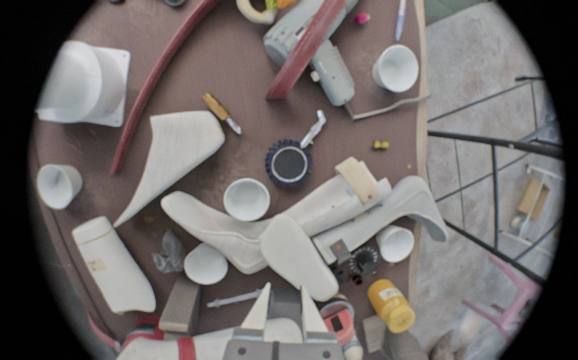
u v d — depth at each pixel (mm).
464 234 1012
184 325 369
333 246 434
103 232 389
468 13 1276
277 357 148
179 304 408
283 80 334
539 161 1705
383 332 584
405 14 419
